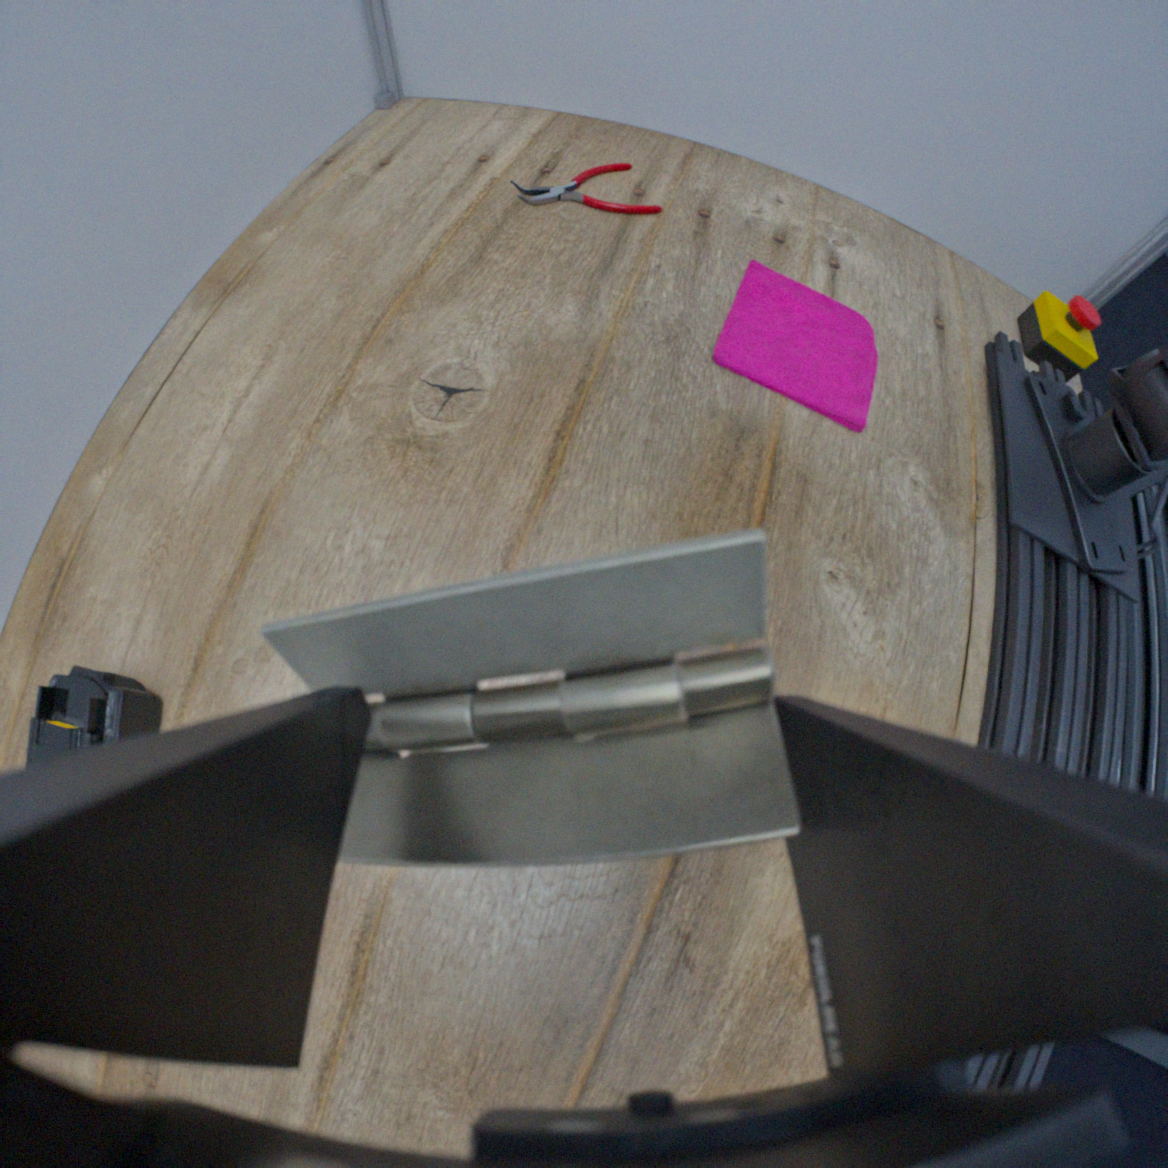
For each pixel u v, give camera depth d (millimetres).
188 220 317
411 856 95
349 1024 237
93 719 218
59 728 210
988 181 344
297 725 73
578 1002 252
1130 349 707
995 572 336
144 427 325
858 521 336
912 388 373
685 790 92
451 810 101
